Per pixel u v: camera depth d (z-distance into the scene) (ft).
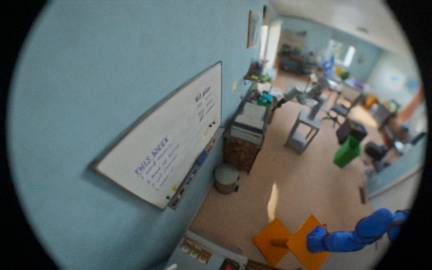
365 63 10.299
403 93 5.350
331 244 1.197
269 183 5.706
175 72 1.573
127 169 1.222
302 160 6.487
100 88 0.789
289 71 17.320
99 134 0.882
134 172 1.329
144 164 1.469
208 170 4.514
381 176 3.636
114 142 1.008
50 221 0.444
